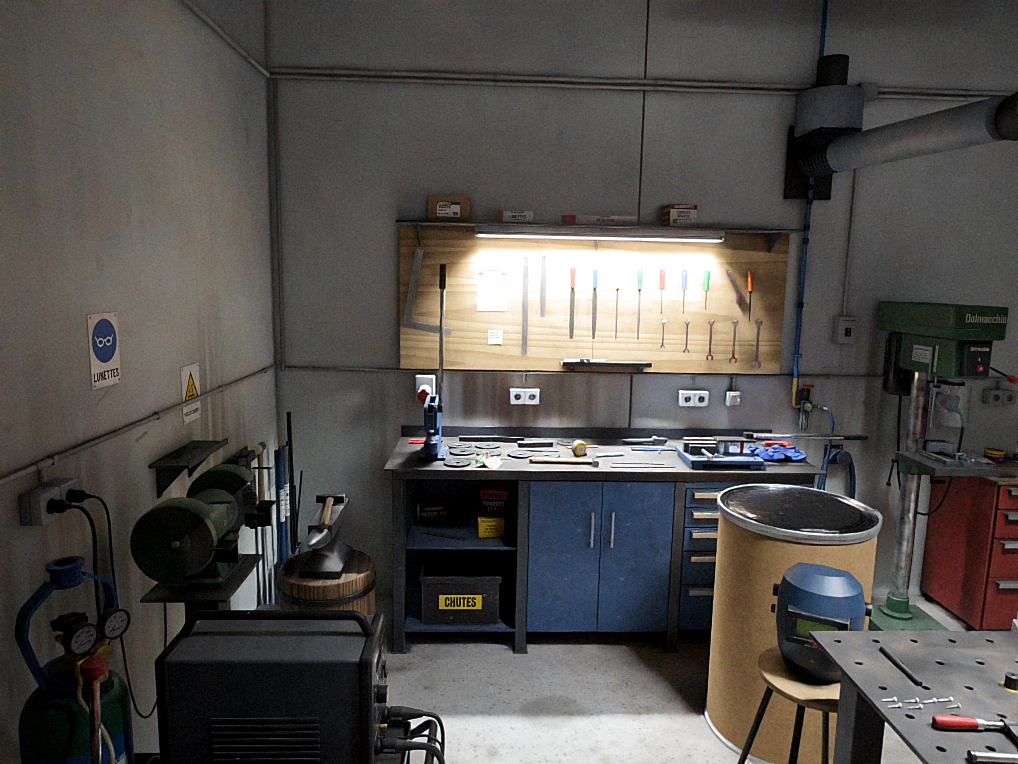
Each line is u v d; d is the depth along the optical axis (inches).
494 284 137.04
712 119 135.76
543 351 139.39
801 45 134.40
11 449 61.99
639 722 106.87
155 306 88.52
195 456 91.69
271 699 57.63
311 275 137.05
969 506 136.55
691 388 143.38
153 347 88.15
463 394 141.69
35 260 64.90
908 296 142.38
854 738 65.84
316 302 137.85
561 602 124.99
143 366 85.65
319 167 134.15
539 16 131.76
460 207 129.58
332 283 137.43
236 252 116.76
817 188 137.71
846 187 138.68
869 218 139.76
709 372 141.35
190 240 98.64
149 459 87.53
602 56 133.25
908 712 56.98
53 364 67.83
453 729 104.33
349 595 110.15
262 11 128.22
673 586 125.40
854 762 66.20
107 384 77.38
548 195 136.62
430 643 128.56
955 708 57.65
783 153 137.23
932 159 138.55
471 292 137.13
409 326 136.21
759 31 133.72
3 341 60.76
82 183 72.23
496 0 131.05
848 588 75.20
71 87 70.09
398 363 140.24
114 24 77.92
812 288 141.36
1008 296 143.21
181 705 57.39
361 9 130.34
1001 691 60.21
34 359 64.97
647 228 131.37
